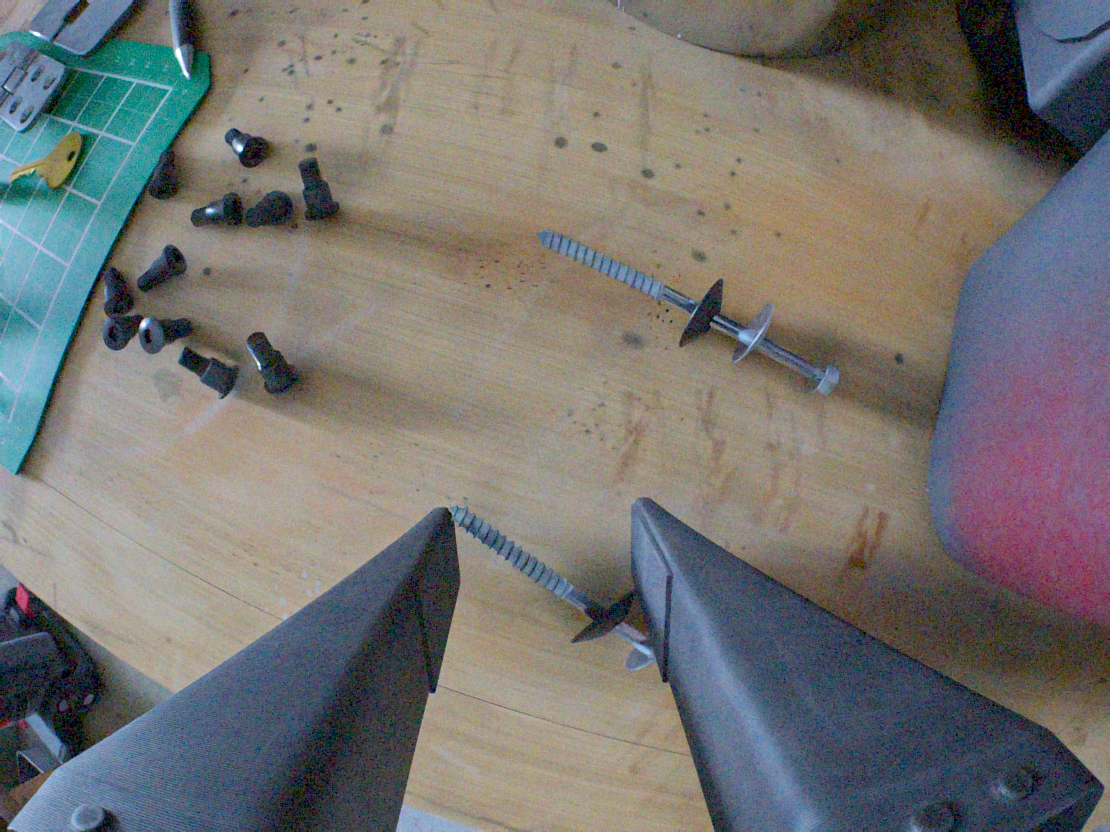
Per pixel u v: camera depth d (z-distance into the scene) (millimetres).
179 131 167
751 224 162
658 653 108
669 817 144
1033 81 101
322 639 78
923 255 161
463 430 157
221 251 164
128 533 154
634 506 140
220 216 156
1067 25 79
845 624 74
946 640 148
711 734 71
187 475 156
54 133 169
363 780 61
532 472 155
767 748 53
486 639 151
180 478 156
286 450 157
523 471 155
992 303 131
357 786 58
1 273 163
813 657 66
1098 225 83
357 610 88
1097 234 83
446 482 155
